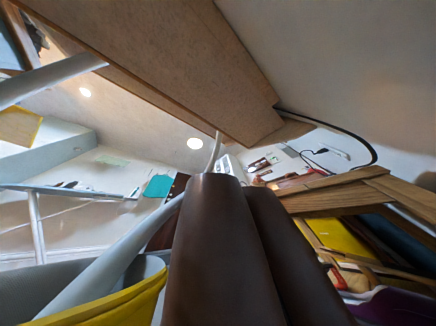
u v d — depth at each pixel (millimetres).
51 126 1305
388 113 125
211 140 2031
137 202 1659
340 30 93
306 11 97
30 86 188
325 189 242
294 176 546
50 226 1055
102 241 1178
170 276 84
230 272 65
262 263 77
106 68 363
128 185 1763
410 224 342
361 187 203
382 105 122
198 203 111
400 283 293
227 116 328
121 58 209
